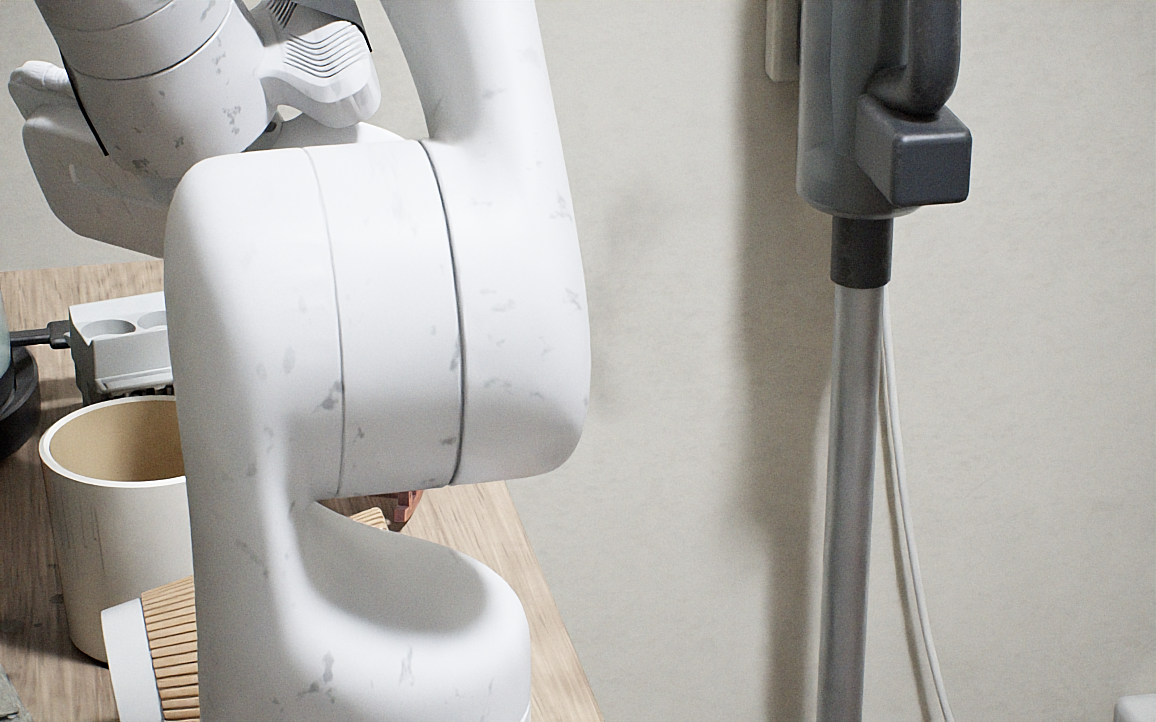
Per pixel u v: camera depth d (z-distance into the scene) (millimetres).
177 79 1080
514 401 719
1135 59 1993
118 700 1039
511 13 733
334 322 702
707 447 2048
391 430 715
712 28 1920
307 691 738
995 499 2115
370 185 719
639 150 1944
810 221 1992
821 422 2059
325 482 726
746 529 2082
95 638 1169
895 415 2047
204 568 749
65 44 1076
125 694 1039
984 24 1959
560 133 1928
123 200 1188
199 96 1088
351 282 704
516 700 776
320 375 704
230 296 700
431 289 708
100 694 1154
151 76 1077
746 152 1961
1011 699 2190
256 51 1107
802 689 2148
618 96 1925
